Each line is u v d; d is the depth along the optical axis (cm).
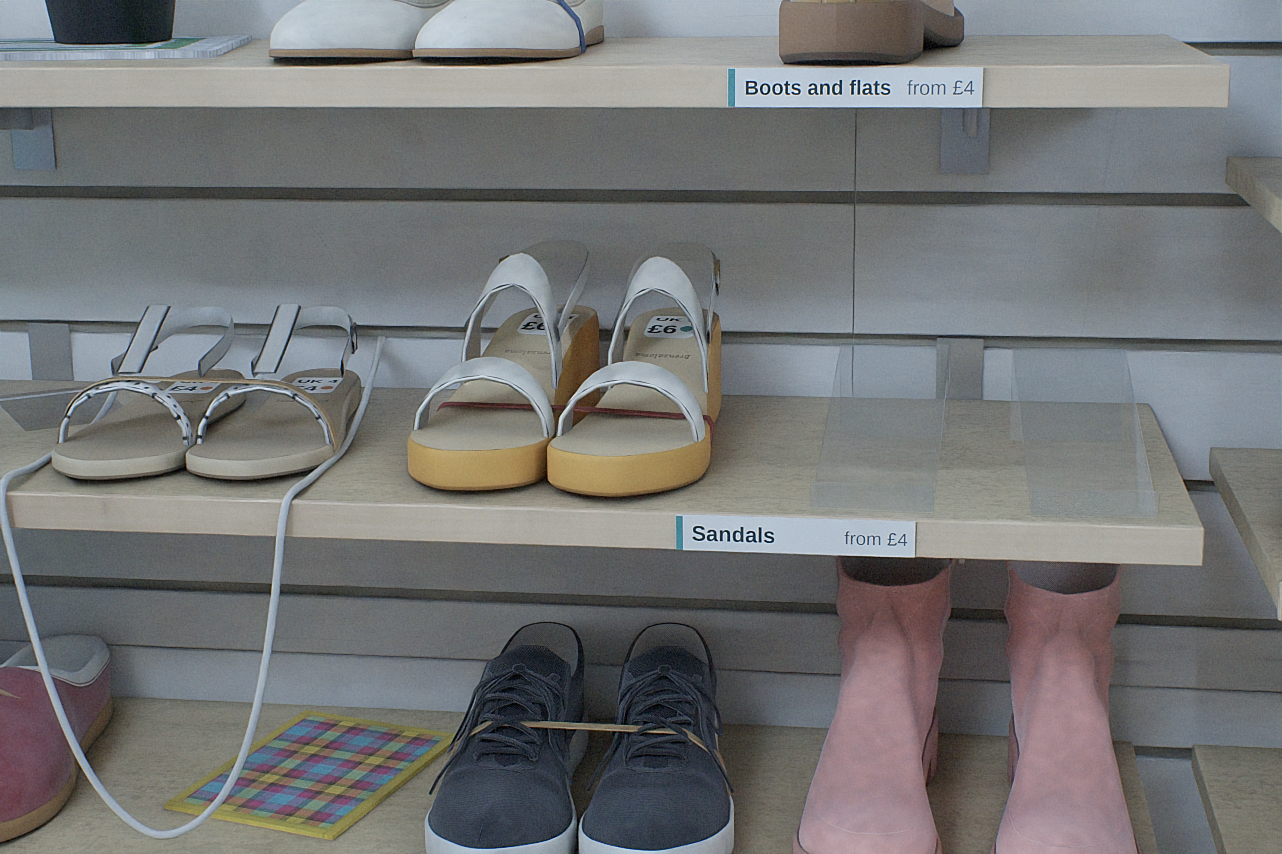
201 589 152.9
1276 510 122.7
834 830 120.3
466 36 109.4
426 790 136.8
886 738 127.7
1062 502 114.3
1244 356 136.2
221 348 135.5
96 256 146.4
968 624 143.6
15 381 148.5
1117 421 132.6
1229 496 128.2
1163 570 140.6
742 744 143.8
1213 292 135.5
